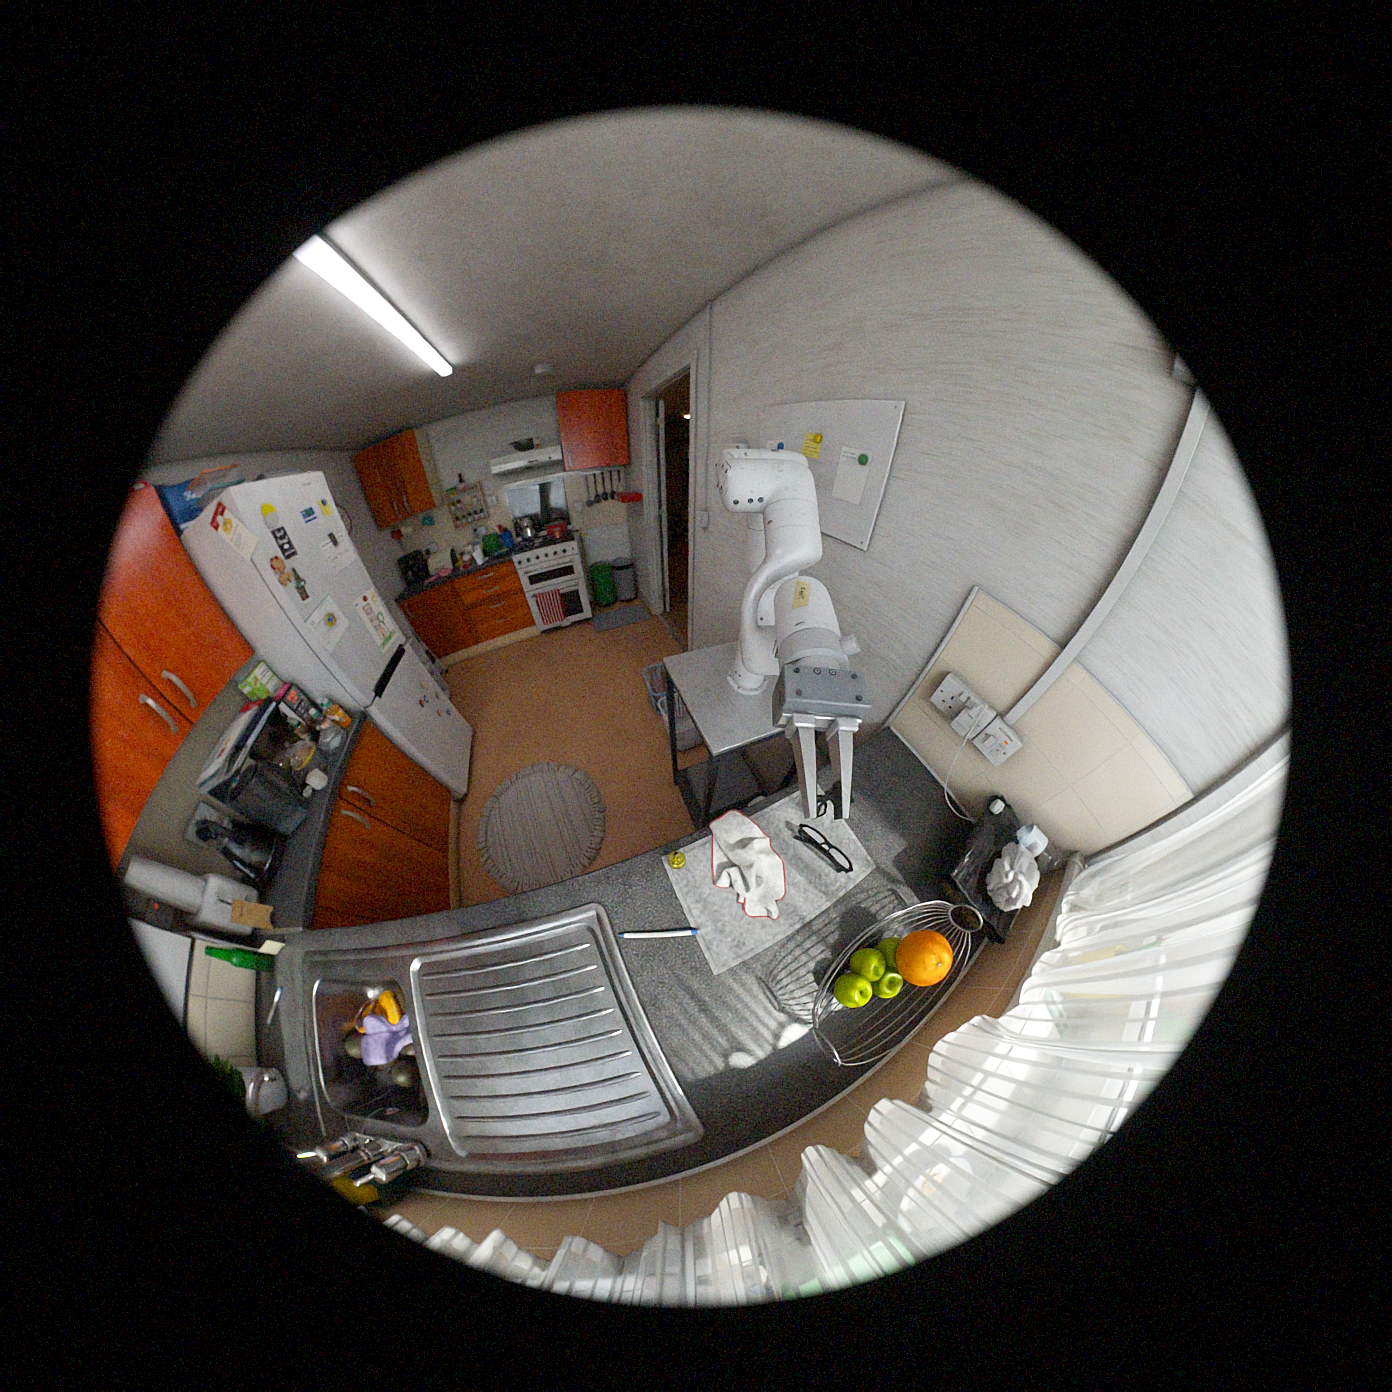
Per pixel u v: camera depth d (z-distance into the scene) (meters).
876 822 0.526
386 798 0.768
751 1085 0.208
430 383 0.625
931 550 0.452
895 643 0.636
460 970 0.297
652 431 1.588
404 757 0.966
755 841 0.482
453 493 1.647
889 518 0.512
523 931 0.370
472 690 2.093
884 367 0.296
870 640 0.711
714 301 0.480
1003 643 0.365
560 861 1.232
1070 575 0.205
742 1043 0.262
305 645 0.469
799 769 0.227
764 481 0.305
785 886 0.446
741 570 1.197
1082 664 0.223
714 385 0.777
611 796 1.509
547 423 1.639
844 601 0.752
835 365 0.382
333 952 0.208
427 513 1.649
